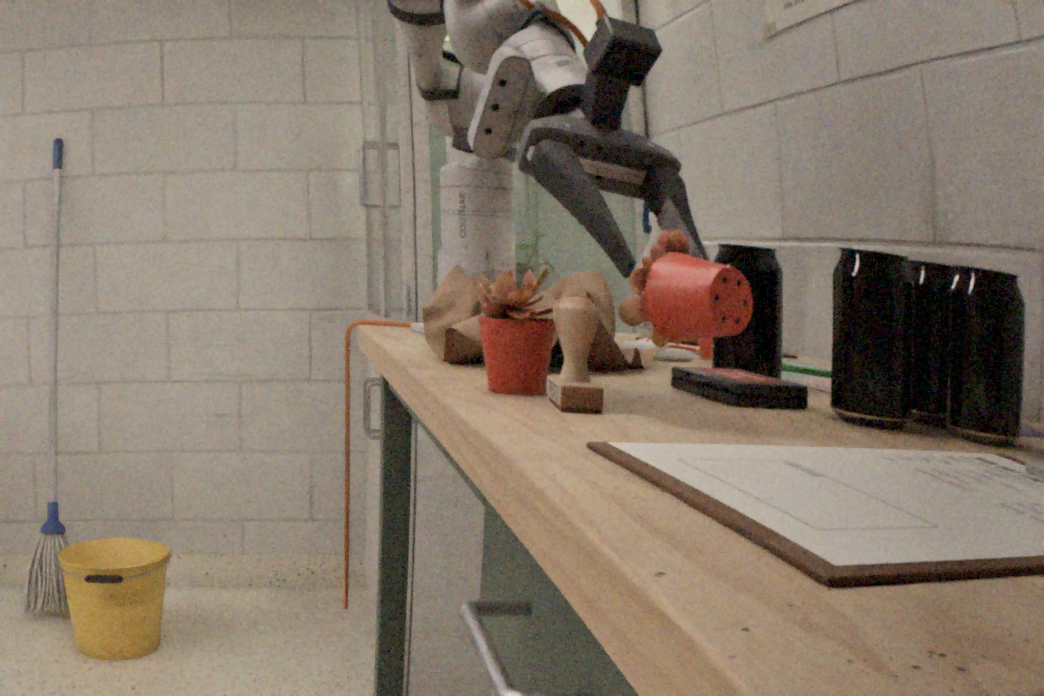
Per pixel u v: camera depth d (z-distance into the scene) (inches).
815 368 34.98
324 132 110.46
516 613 21.48
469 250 46.56
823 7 37.58
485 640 19.26
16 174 114.42
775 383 25.36
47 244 116.27
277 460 120.44
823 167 41.71
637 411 23.79
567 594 13.96
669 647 9.78
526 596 21.88
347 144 110.59
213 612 115.84
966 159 28.72
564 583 14.14
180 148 112.28
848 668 7.96
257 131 111.08
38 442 122.22
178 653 103.97
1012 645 7.96
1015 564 10.18
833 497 13.87
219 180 112.89
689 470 15.86
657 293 21.68
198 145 112.03
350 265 114.12
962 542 11.16
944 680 7.42
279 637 107.66
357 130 110.07
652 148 24.85
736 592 10.24
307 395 118.27
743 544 12.08
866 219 38.21
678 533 12.69
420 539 76.80
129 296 117.08
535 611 21.01
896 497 13.85
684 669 9.31
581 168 23.74
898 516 12.64
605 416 22.86
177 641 107.27
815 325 45.13
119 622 100.92
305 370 117.57
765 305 28.82
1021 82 23.49
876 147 35.98
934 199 31.86
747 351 29.38
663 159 24.88
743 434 20.68
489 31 29.54
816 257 44.10
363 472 119.93
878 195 36.67
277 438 119.80
